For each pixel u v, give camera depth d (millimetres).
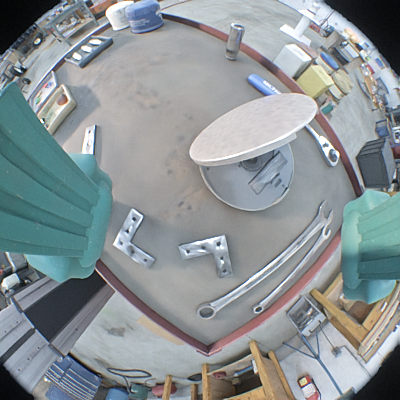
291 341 1107
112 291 525
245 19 766
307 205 185
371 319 277
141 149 182
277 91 156
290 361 868
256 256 193
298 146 178
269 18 717
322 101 785
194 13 774
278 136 70
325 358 555
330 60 491
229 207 188
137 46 161
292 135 67
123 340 1156
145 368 1217
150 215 190
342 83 524
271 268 188
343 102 865
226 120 137
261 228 189
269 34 798
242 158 85
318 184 182
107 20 738
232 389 884
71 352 1291
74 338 233
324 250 192
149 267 192
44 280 295
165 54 165
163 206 189
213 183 175
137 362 1203
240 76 169
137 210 190
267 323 1105
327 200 184
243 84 170
